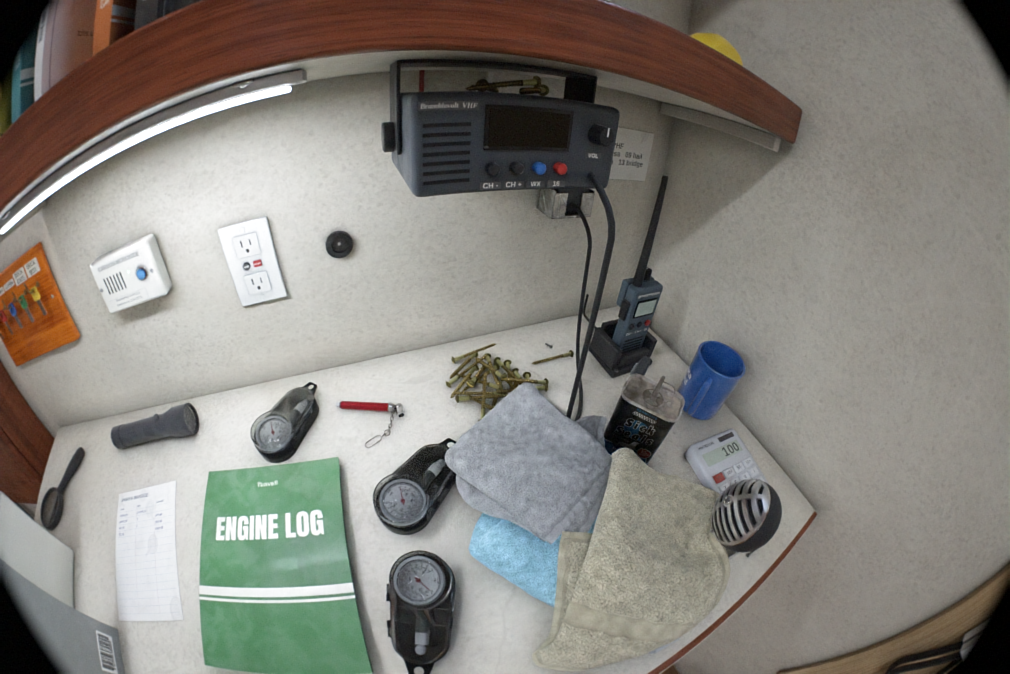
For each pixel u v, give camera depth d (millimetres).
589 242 442
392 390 487
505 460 341
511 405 402
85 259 214
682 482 363
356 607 242
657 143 497
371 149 353
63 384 248
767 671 346
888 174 195
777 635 356
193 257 316
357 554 300
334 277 430
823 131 258
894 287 223
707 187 465
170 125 126
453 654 231
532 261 550
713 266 495
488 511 322
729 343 492
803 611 318
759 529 207
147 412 368
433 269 488
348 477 371
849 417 298
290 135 300
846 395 303
